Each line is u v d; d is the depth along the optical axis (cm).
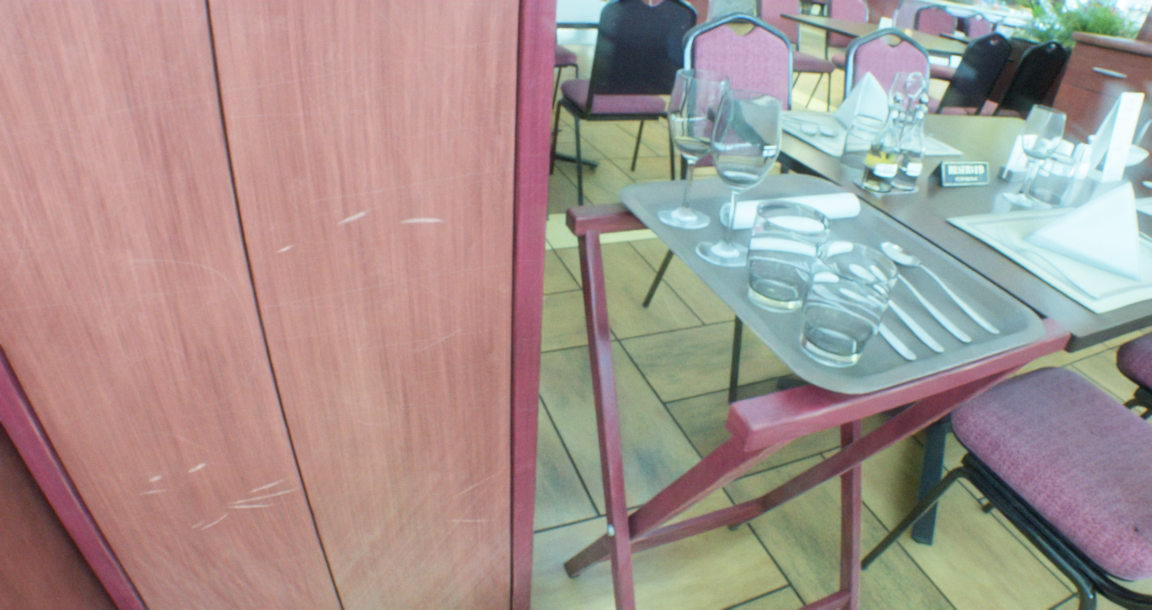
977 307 66.9
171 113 49.0
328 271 61.7
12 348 53.2
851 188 106.7
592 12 295.3
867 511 139.2
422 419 75.2
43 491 61.2
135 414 61.5
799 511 139.3
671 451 155.1
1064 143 123.1
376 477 77.4
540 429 159.5
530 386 77.2
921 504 107.6
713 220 82.0
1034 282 80.9
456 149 60.0
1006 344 57.4
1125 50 208.1
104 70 45.2
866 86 138.6
